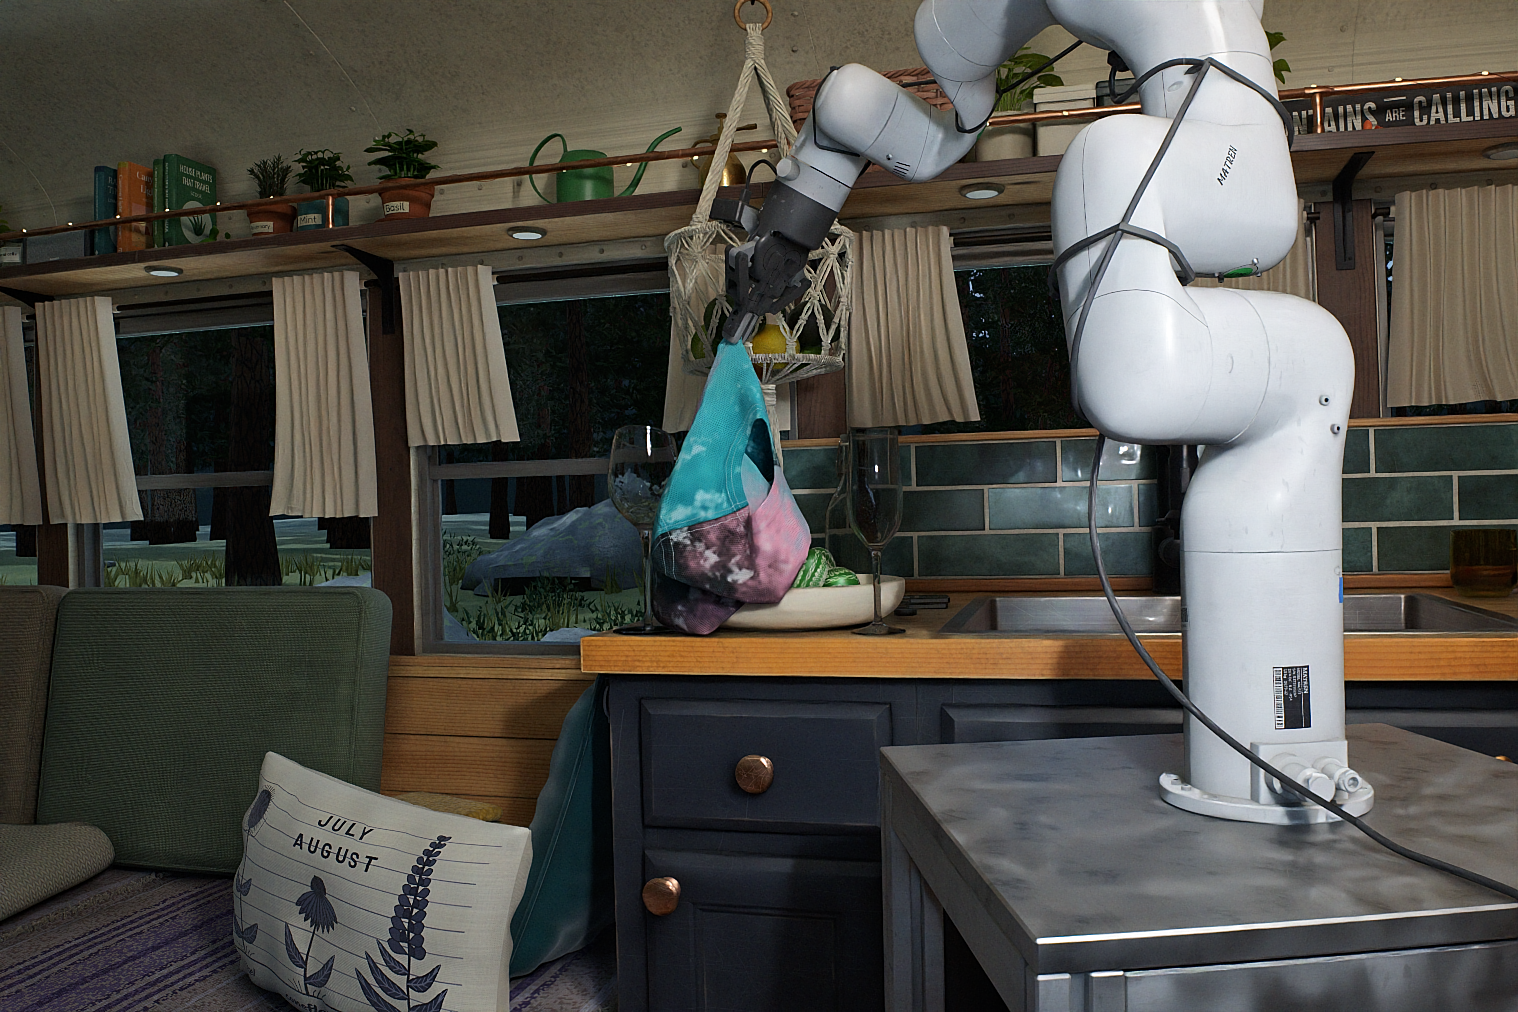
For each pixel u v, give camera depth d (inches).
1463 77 57.99
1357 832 25.12
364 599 74.64
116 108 80.57
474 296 77.55
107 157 85.05
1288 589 26.58
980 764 33.17
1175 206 26.38
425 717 76.89
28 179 87.79
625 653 49.95
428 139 79.69
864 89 42.94
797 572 47.34
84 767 77.26
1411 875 22.10
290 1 69.84
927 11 38.30
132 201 81.41
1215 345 25.75
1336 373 26.95
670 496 48.10
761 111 74.06
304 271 83.54
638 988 51.44
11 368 87.91
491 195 79.78
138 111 80.71
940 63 38.72
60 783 77.54
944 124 44.13
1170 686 24.00
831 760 48.42
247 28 72.39
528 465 80.97
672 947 50.20
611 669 50.11
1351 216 65.59
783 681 49.78
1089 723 45.76
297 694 73.79
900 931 34.45
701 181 71.00
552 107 76.44
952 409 70.18
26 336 92.07
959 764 33.25
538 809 58.37
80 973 58.25
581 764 56.47
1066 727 45.99
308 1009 50.63
